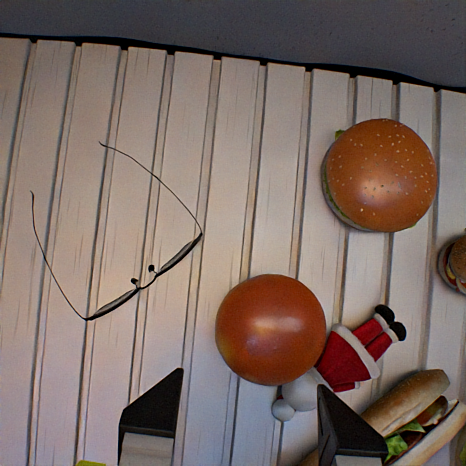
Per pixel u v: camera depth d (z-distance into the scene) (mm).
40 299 546
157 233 556
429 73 569
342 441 252
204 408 546
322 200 571
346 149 524
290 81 578
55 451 531
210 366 549
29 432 536
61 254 547
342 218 552
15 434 529
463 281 532
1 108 554
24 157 552
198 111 569
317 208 570
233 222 562
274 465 558
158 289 551
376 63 573
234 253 560
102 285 548
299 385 516
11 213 546
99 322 545
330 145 576
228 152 567
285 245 564
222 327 493
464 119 590
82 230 550
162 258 554
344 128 579
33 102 557
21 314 539
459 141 588
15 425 530
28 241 546
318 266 565
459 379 579
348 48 540
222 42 550
